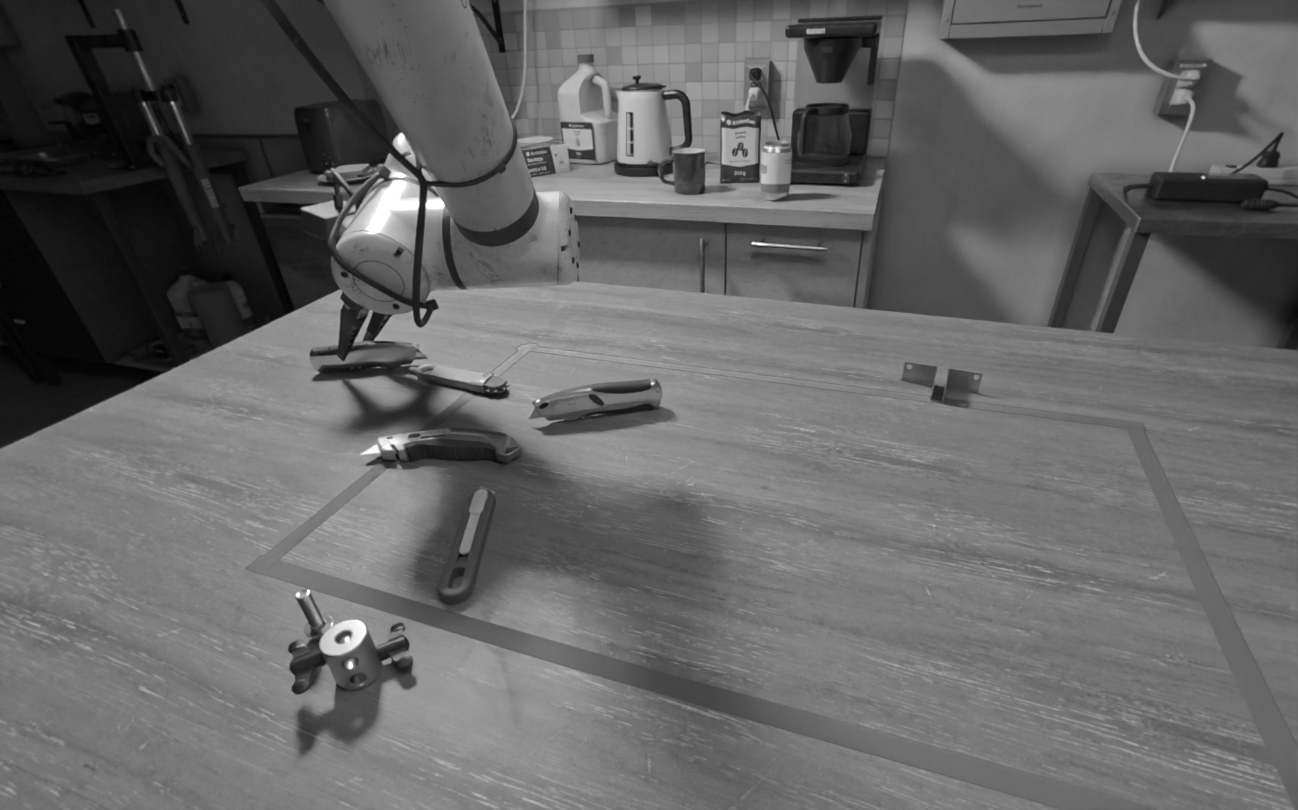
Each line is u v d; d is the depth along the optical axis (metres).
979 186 1.765
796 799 0.415
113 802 0.430
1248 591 0.546
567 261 0.655
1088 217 1.675
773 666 0.502
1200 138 1.556
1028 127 1.656
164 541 0.655
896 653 0.507
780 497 0.679
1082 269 1.790
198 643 0.541
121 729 0.476
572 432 0.803
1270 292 1.676
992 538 0.613
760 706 0.473
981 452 0.732
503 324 1.102
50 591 0.601
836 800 0.413
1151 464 0.700
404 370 0.968
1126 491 0.663
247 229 2.752
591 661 0.513
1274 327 1.714
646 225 1.536
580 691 0.490
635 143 1.671
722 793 0.420
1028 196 1.739
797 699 0.477
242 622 0.559
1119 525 0.621
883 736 0.449
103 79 2.079
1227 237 1.643
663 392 0.879
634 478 0.717
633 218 1.537
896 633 0.524
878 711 0.465
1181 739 0.439
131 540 0.658
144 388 0.953
